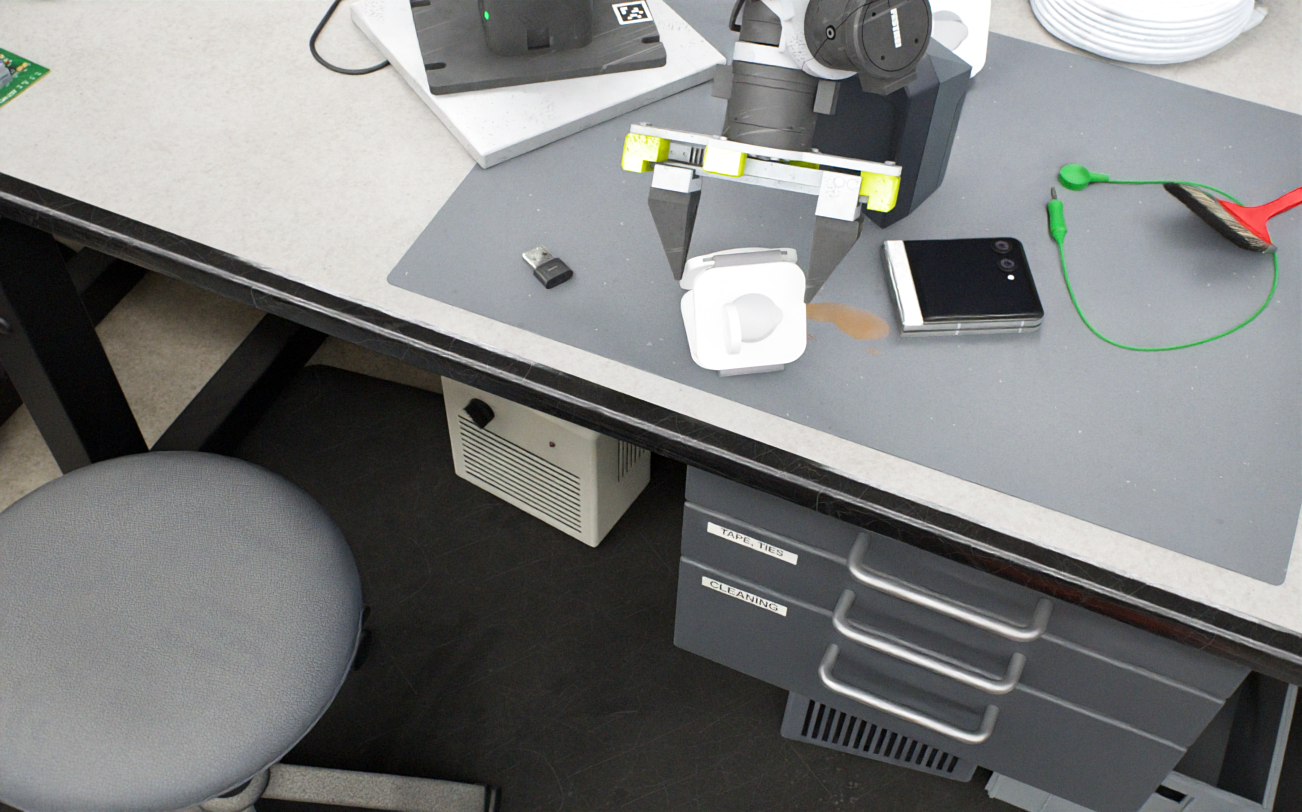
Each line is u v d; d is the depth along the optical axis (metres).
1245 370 0.964
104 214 1.030
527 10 1.075
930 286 0.980
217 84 1.118
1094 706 1.057
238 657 1.128
